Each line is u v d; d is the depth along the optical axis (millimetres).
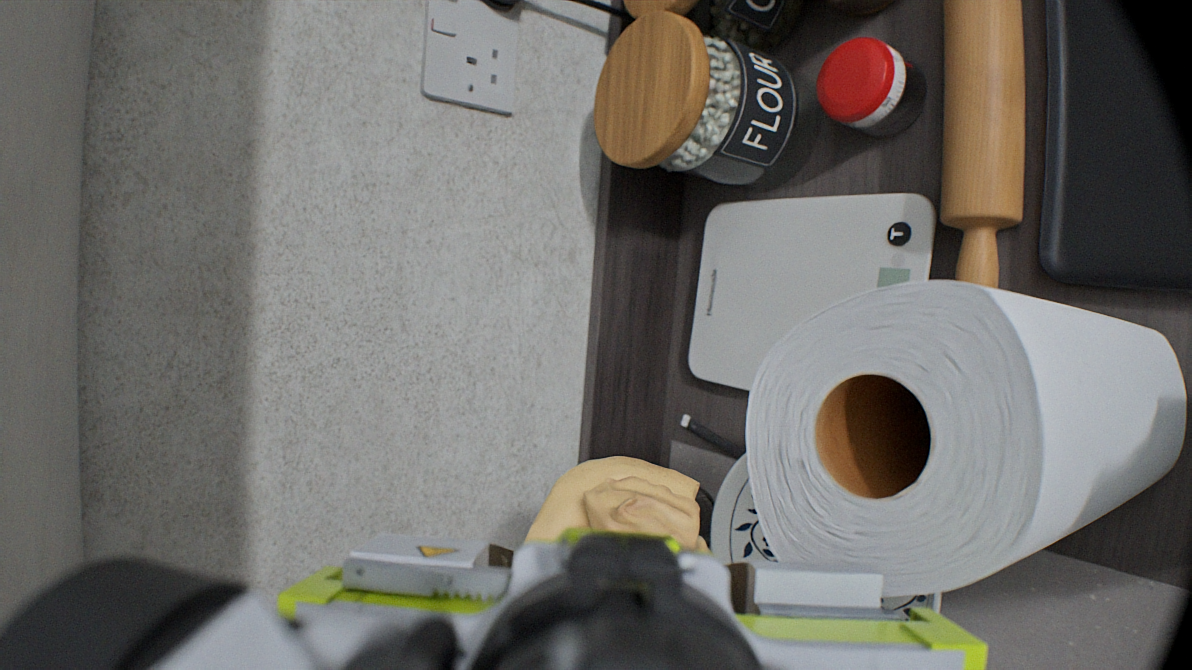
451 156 543
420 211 535
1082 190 340
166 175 439
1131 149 311
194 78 438
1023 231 376
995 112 352
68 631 76
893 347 194
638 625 79
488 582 173
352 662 80
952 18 368
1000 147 353
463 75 529
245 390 484
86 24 355
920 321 187
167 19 424
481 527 603
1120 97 313
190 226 451
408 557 182
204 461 475
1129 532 318
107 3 403
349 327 518
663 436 678
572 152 602
